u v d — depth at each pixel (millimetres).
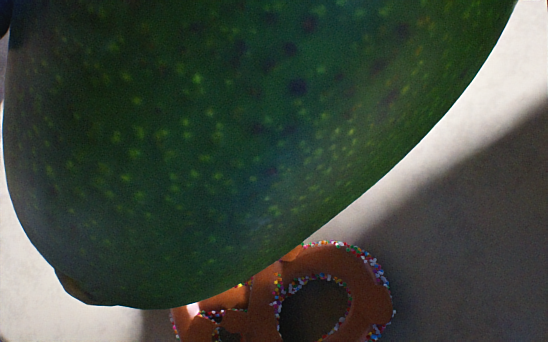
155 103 76
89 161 81
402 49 76
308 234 98
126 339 272
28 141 86
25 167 88
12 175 92
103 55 76
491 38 87
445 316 215
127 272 91
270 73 73
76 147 81
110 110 78
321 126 78
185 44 73
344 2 71
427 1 74
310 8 71
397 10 73
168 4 72
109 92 77
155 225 84
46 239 93
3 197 324
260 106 75
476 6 79
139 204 83
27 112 85
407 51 76
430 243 222
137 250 87
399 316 222
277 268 231
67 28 78
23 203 92
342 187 89
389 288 225
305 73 73
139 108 77
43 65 81
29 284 304
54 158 84
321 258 223
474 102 225
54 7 79
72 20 77
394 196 231
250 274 99
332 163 83
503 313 207
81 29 77
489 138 220
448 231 220
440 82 83
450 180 223
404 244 226
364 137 82
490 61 225
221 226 85
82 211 85
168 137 78
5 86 92
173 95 75
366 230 233
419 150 230
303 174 83
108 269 91
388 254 228
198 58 73
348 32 72
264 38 71
